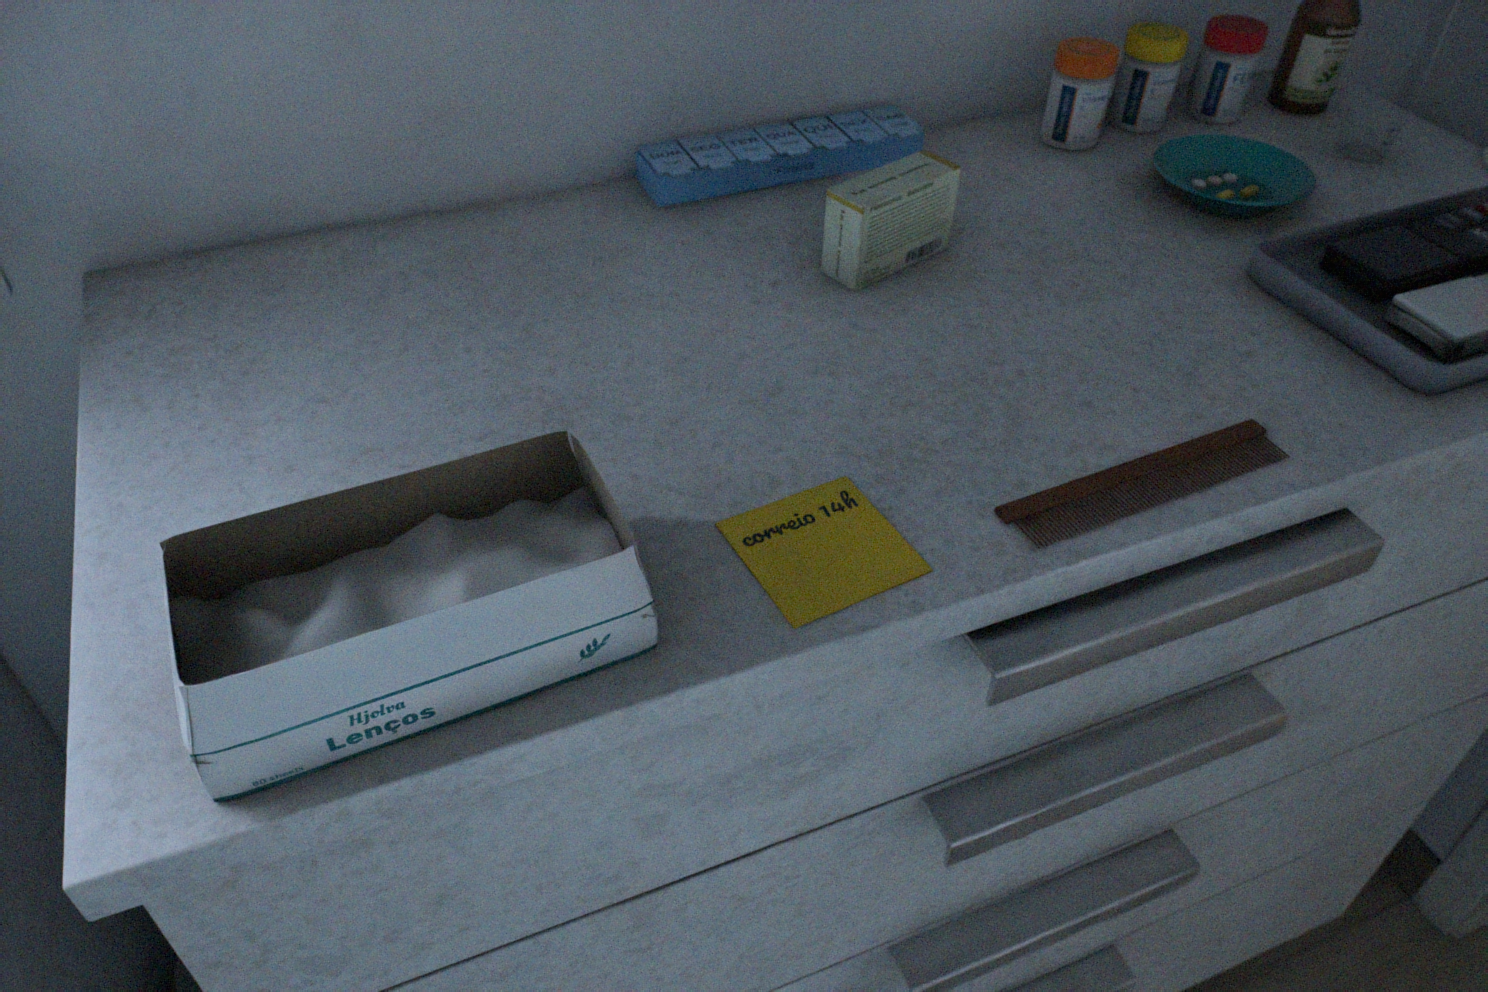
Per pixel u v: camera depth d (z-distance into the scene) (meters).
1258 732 0.684
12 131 0.644
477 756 0.438
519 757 0.448
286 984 0.505
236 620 0.451
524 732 0.446
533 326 0.662
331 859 0.461
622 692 0.462
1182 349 0.656
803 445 0.584
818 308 0.682
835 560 0.519
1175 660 0.653
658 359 0.639
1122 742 0.665
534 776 0.480
